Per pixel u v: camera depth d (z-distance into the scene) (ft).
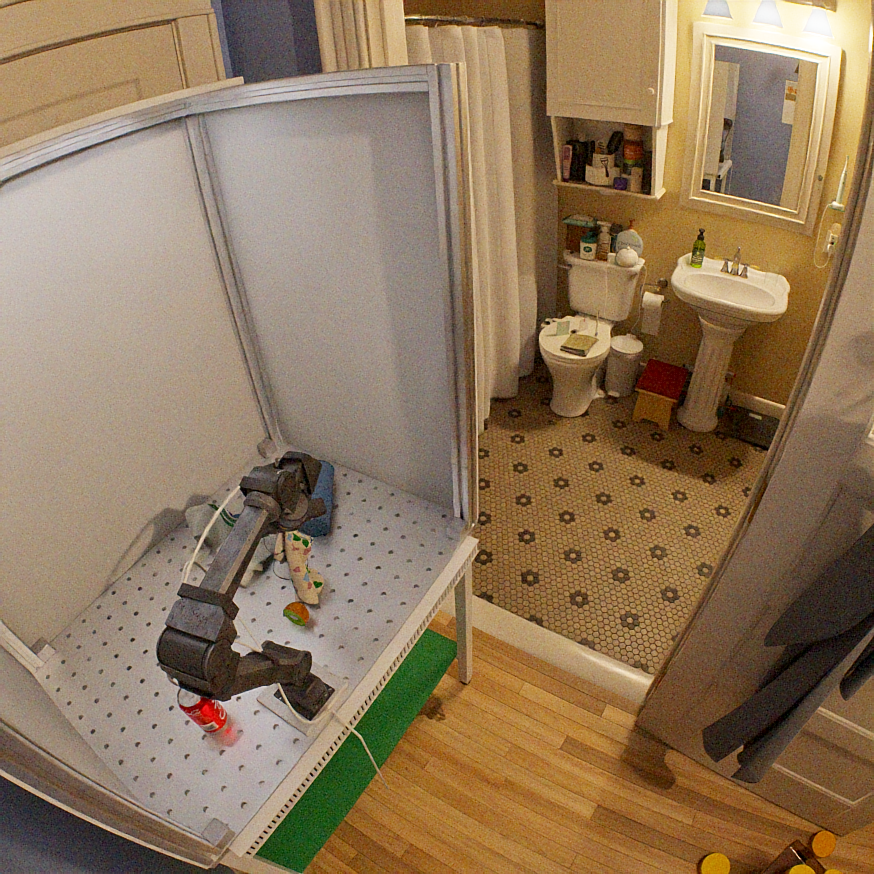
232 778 2.716
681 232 8.383
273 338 4.308
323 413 4.525
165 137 3.214
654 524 7.570
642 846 4.230
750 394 9.209
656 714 4.889
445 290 2.954
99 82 2.919
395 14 3.086
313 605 3.696
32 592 3.247
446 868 4.313
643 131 7.700
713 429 9.051
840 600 2.360
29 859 1.225
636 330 9.965
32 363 2.919
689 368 9.427
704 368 8.482
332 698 3.081
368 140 2.778
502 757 5.219
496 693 5.833
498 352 9.494
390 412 4.036
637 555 7.174
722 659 3.850
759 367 8.822
